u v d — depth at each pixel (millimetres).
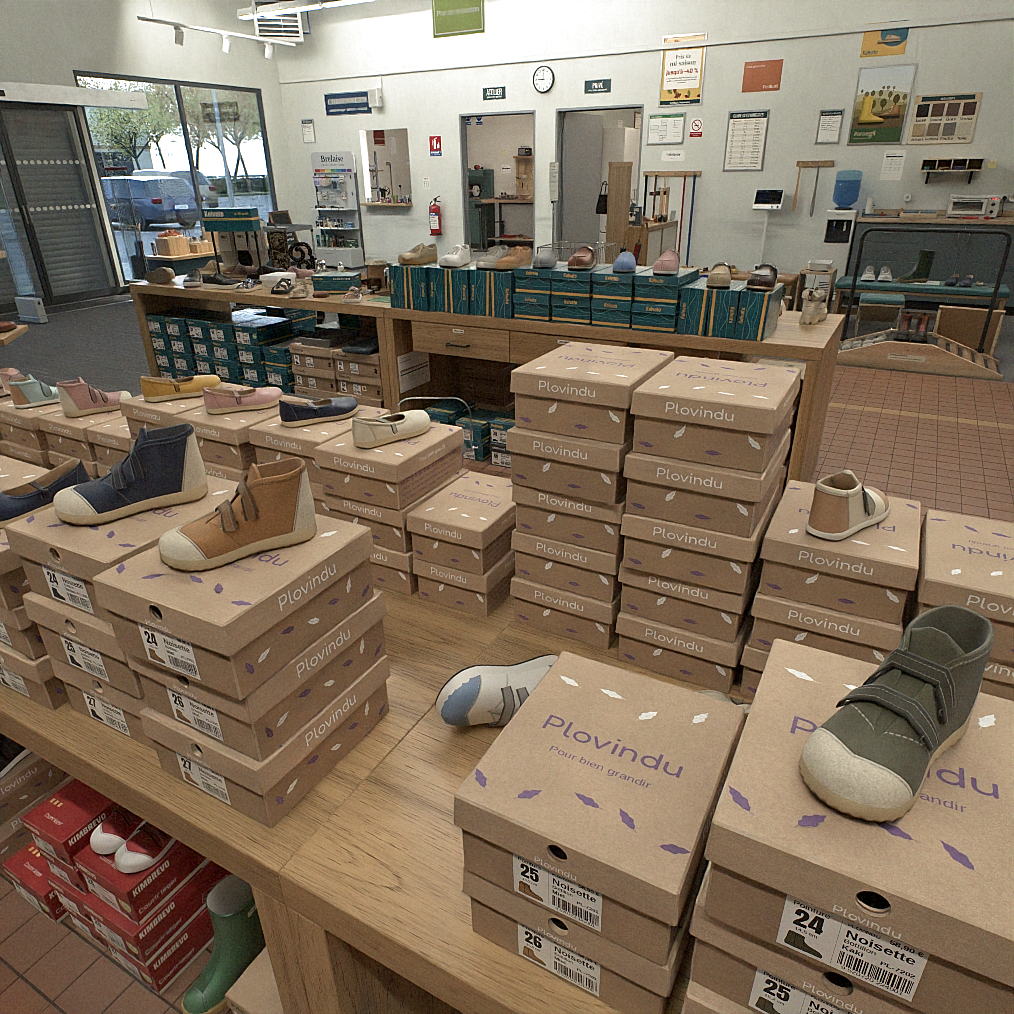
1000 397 4855
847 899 436
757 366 993
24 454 1719
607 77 8811
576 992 647
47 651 947
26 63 8082
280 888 775
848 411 4634
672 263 3074
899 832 457
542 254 3383
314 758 853
